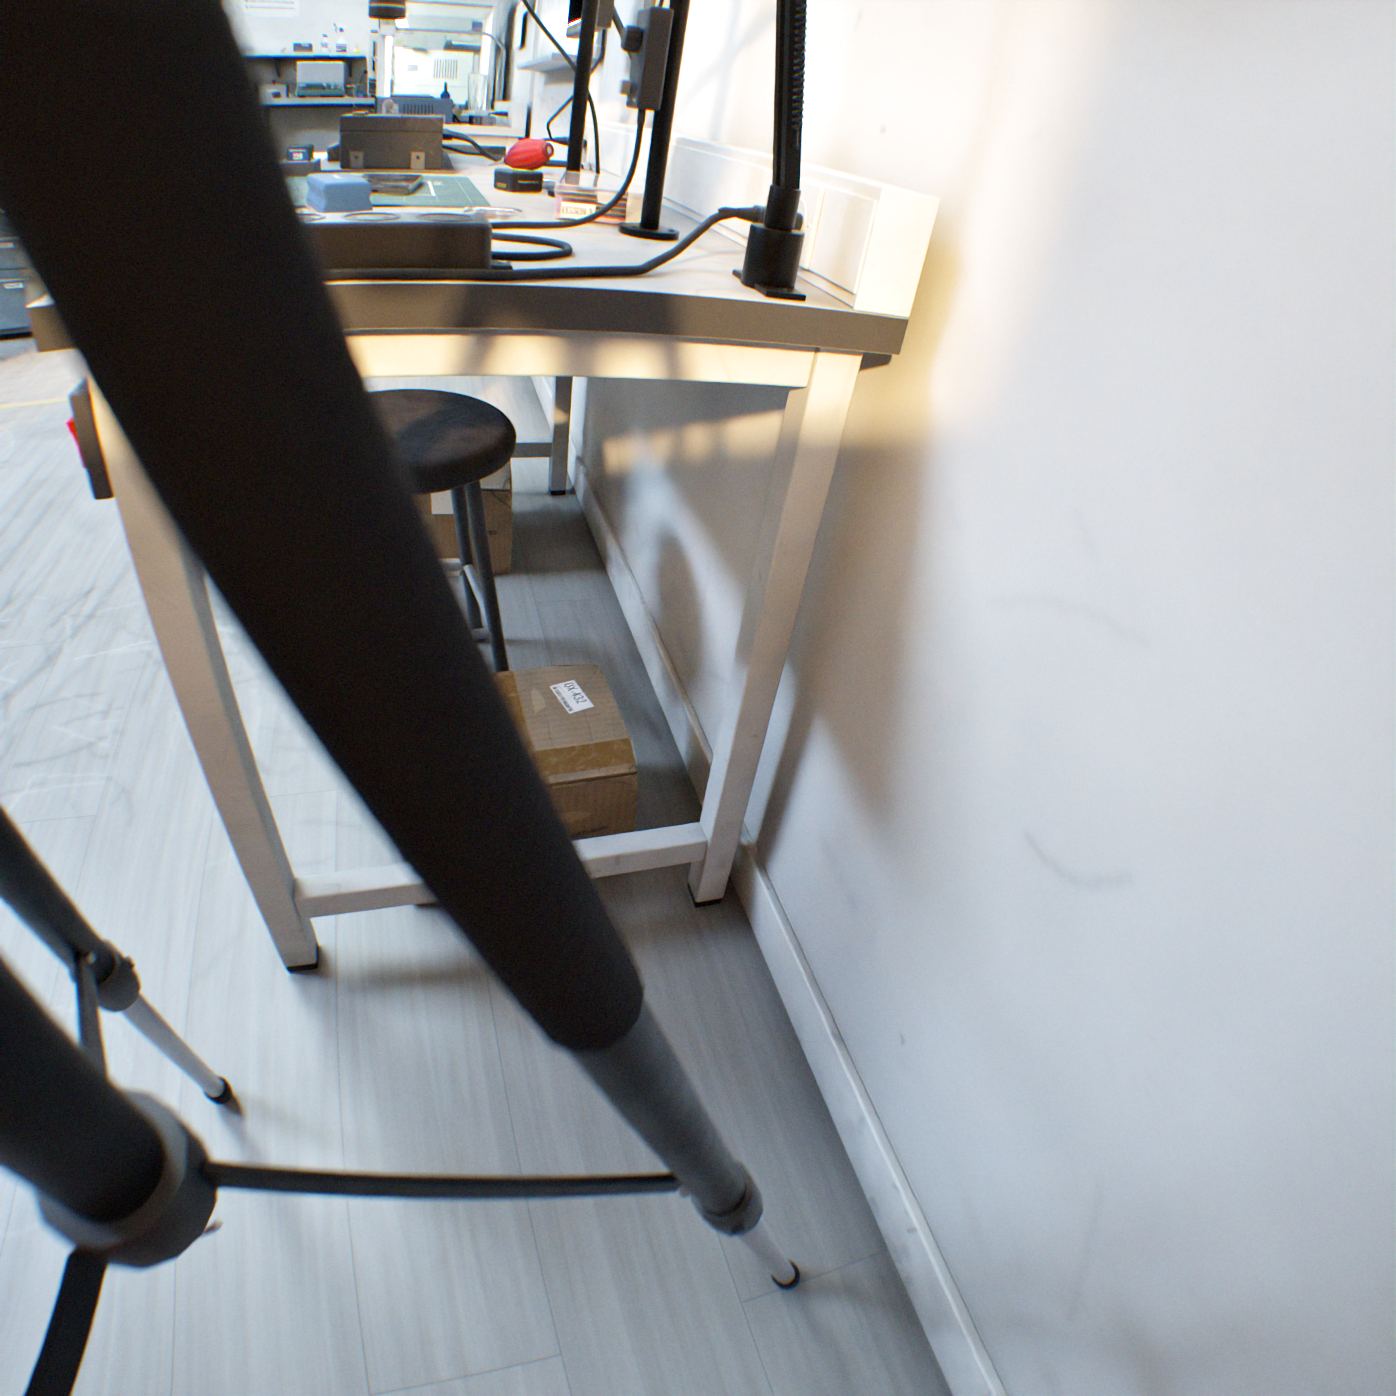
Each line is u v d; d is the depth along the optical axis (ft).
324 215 1.413
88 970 1.089
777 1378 2.053
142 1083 2.347
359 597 0.284
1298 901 1.113
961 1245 2.073
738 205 2.330
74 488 5.298
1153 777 1.392
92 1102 0.496
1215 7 0.978
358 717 0.316
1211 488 1.206
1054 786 1.649
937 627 2.001
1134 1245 1.443
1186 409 1.228
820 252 1.893
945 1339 2.082
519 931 0.450
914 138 1.801
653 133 2.070
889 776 2.292
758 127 2.620
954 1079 2.080
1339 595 1.014
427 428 3.182
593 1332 2.087
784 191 1.663
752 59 2.589
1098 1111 1.558
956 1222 2.095
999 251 1.597
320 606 0.278
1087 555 1.496
